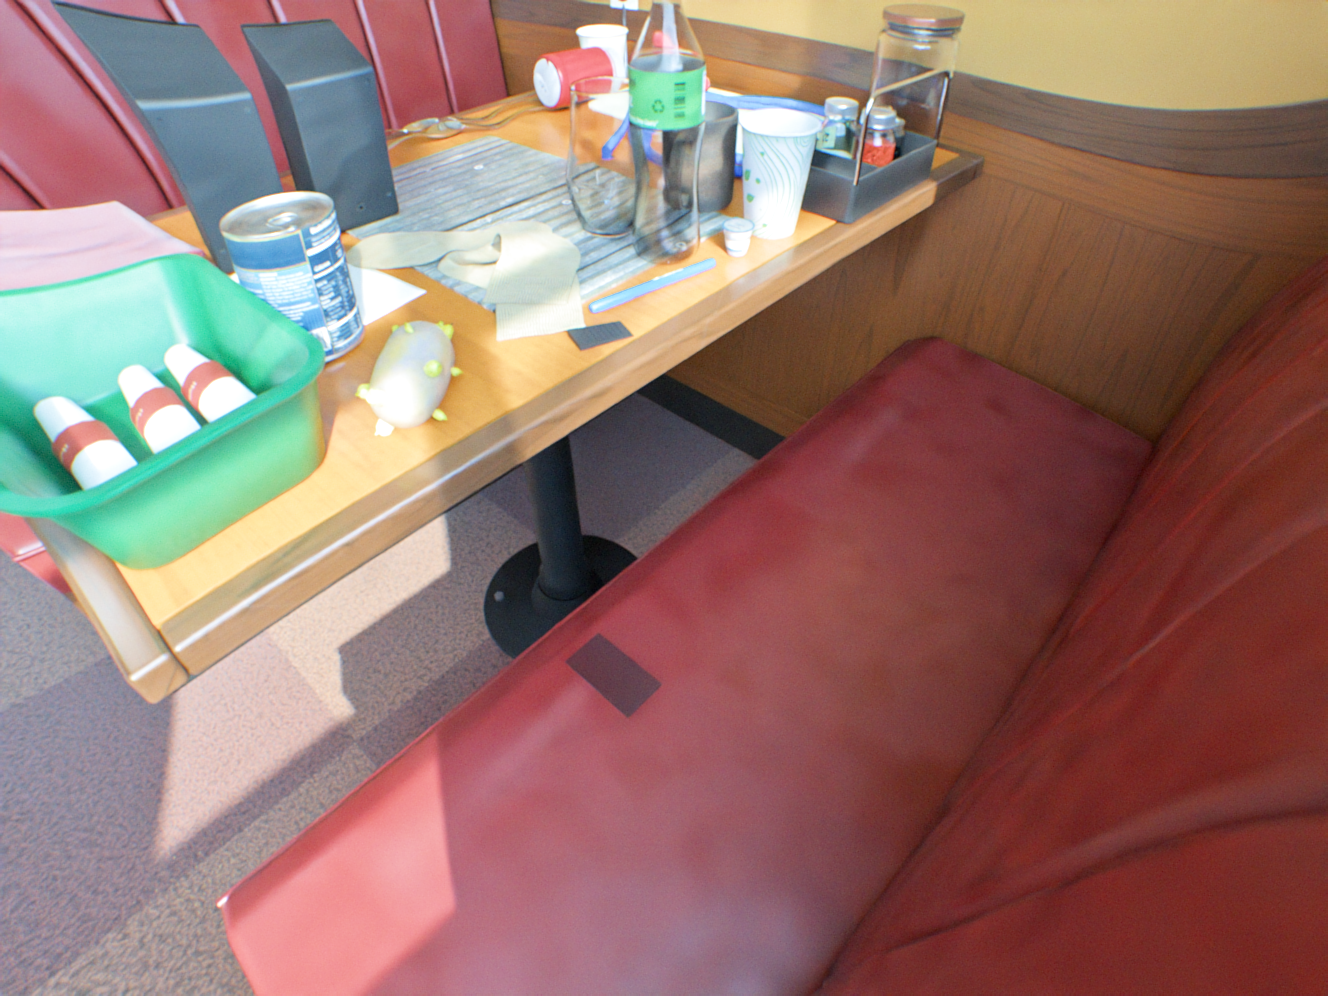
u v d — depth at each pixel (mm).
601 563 1395
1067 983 185
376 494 475
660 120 594
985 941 253
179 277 552
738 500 889
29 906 982
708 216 772
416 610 1333
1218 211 803
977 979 234
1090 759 296
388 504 468
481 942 546
